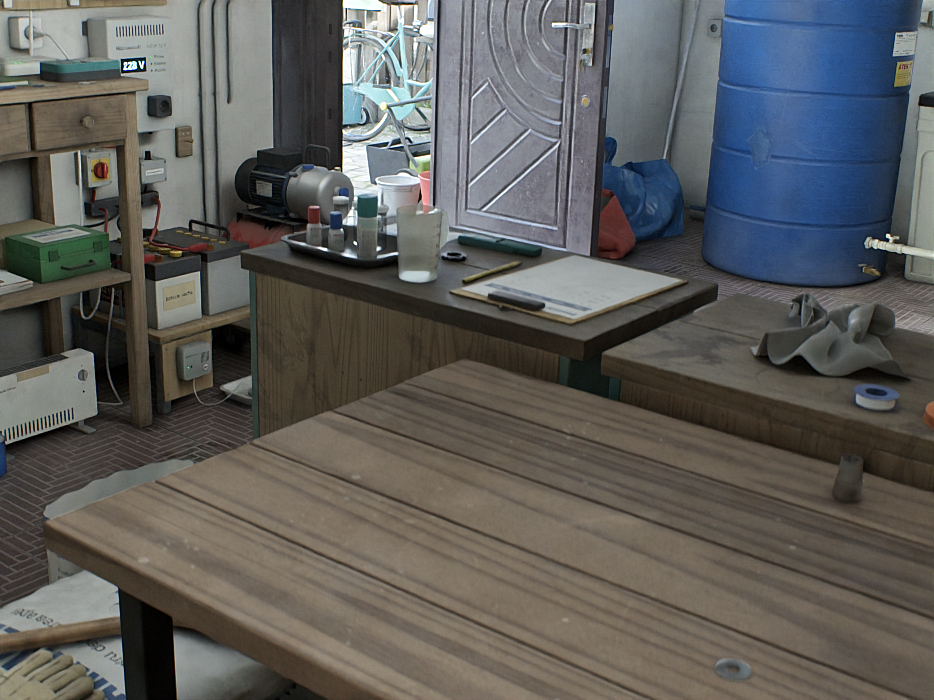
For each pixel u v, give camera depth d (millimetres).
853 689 1016
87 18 3638
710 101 6443
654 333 1747
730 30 5181
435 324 1832
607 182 5869
